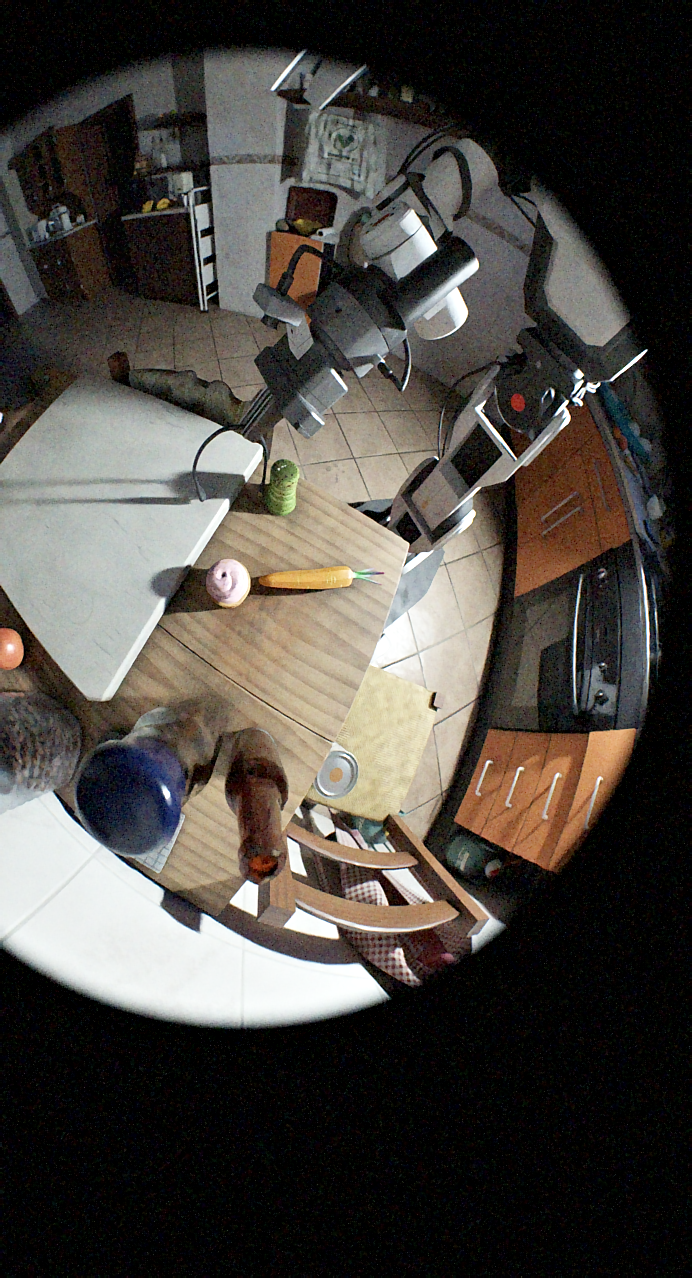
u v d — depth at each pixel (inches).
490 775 23.47
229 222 57.30
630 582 11.78
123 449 18.56
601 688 11.81
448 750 33.81
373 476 55.54
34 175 49.00
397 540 16.71
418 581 39.69
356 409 63.54
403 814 23.44
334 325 8.00
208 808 11.12
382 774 21.23
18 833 6.58
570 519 26.97
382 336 7.84
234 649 14.52
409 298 6.05
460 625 42.53
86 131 38.01
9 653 12.49
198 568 16.32
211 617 15.21
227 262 69.54
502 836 14.54
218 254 68.21
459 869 17.60
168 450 18.32
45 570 15.13
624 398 20.60
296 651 14.38
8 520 16.67
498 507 52.39
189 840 10.30
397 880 15.88
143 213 58.64
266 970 5.03
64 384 24.42
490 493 53.99
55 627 13.76
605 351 4.35
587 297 3.84
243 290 76.03
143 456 18.21
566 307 5.40
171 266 74.57
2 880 3.80
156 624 15.10
